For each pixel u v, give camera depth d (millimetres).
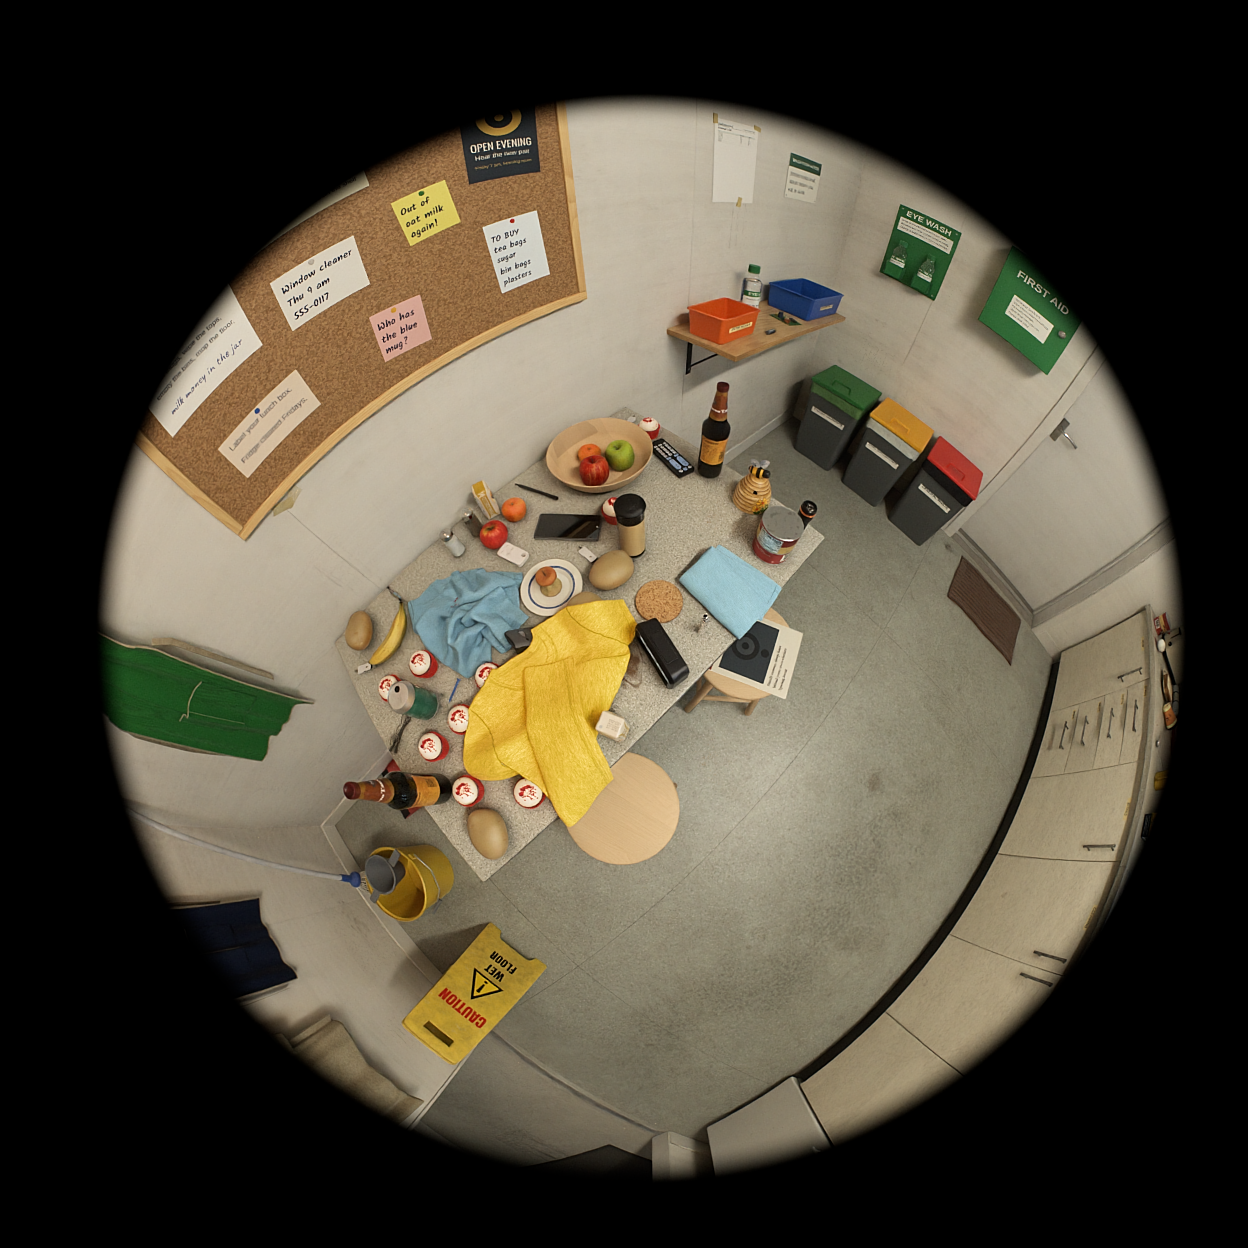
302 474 451
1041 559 1308
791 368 1560
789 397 1819
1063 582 1224
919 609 1555
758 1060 847
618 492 883
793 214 639
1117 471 579
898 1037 609
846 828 1237
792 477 1838
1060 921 419
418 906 1041
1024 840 884
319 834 1114
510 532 852
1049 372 603
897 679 1440
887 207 563
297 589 599
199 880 379
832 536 1701
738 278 828
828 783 1307
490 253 392
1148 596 596
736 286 858
